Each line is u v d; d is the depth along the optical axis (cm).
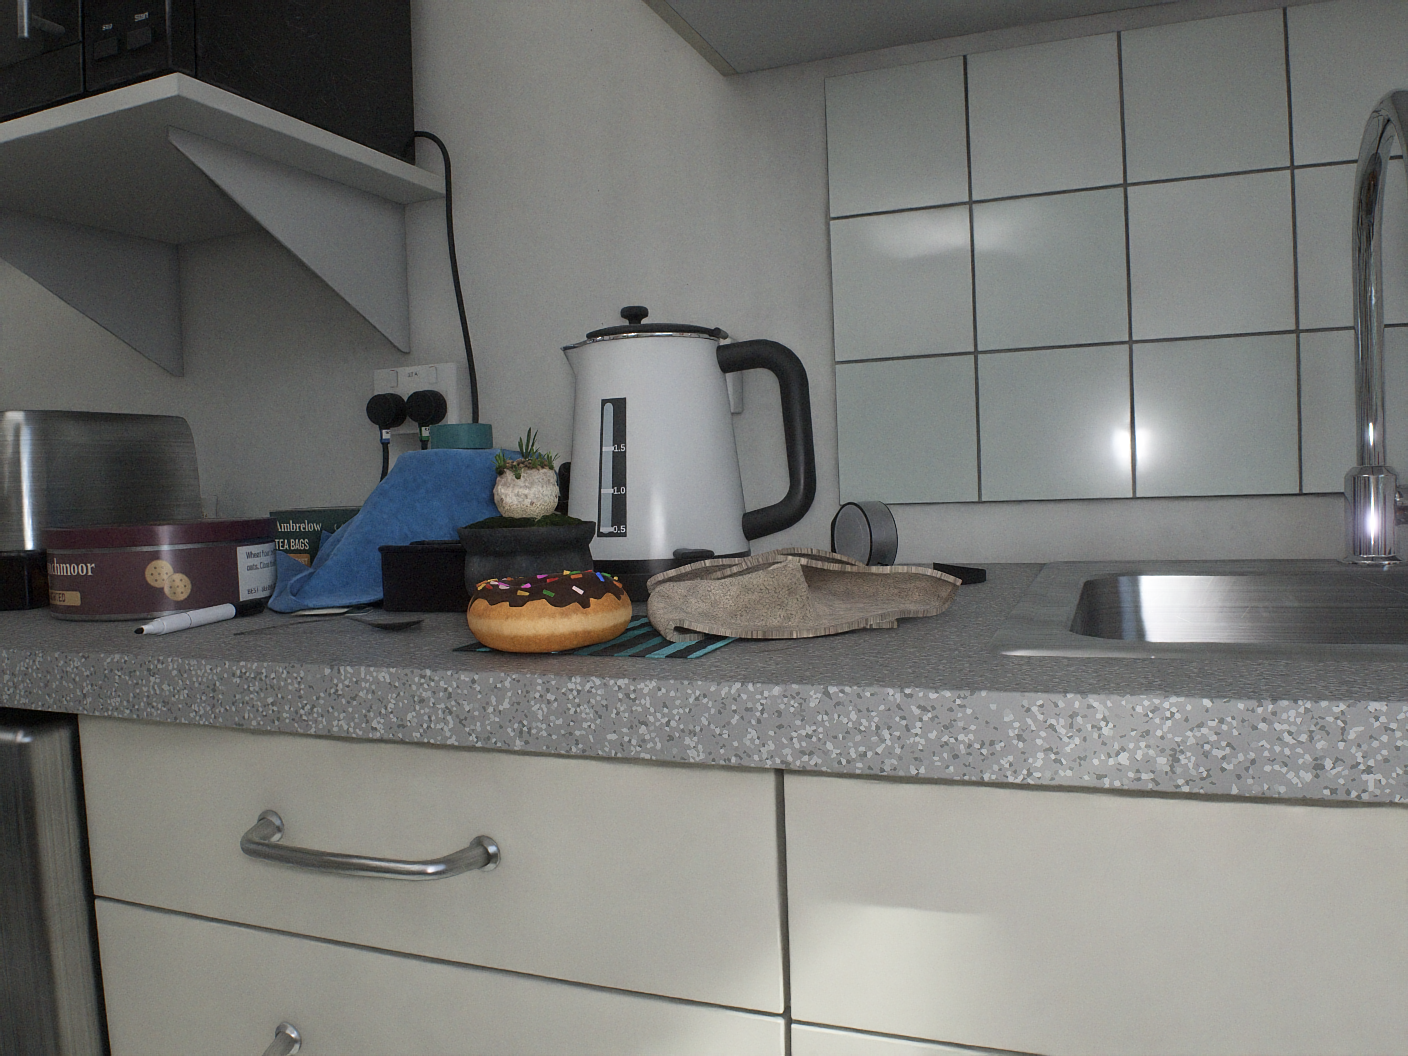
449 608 80.6
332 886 64.5
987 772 45.5
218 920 68.9
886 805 51.4
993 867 49.6
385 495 92.2
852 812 52.0
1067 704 44.2
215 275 139.3
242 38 97.7
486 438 113.0
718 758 50.1
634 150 116.0
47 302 151.9
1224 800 45.7
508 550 72.2
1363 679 44.0
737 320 112.9
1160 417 97.4
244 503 139.6
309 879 65.1
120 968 72.3
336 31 109.9
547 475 74.6
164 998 70.8
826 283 109.1
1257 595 84.9
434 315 126.8
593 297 118.9
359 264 119.8
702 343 86.2
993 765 45.4
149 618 82.7
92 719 71.6
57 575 83.6
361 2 113.6
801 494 86.7
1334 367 91.8
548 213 120.4
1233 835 45.7
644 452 83.6
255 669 60.4
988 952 49.9
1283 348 93.2
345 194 117.6
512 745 54.3
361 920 63.8
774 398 111.9
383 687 57.1
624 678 51.8
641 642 61.9
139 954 71.4
